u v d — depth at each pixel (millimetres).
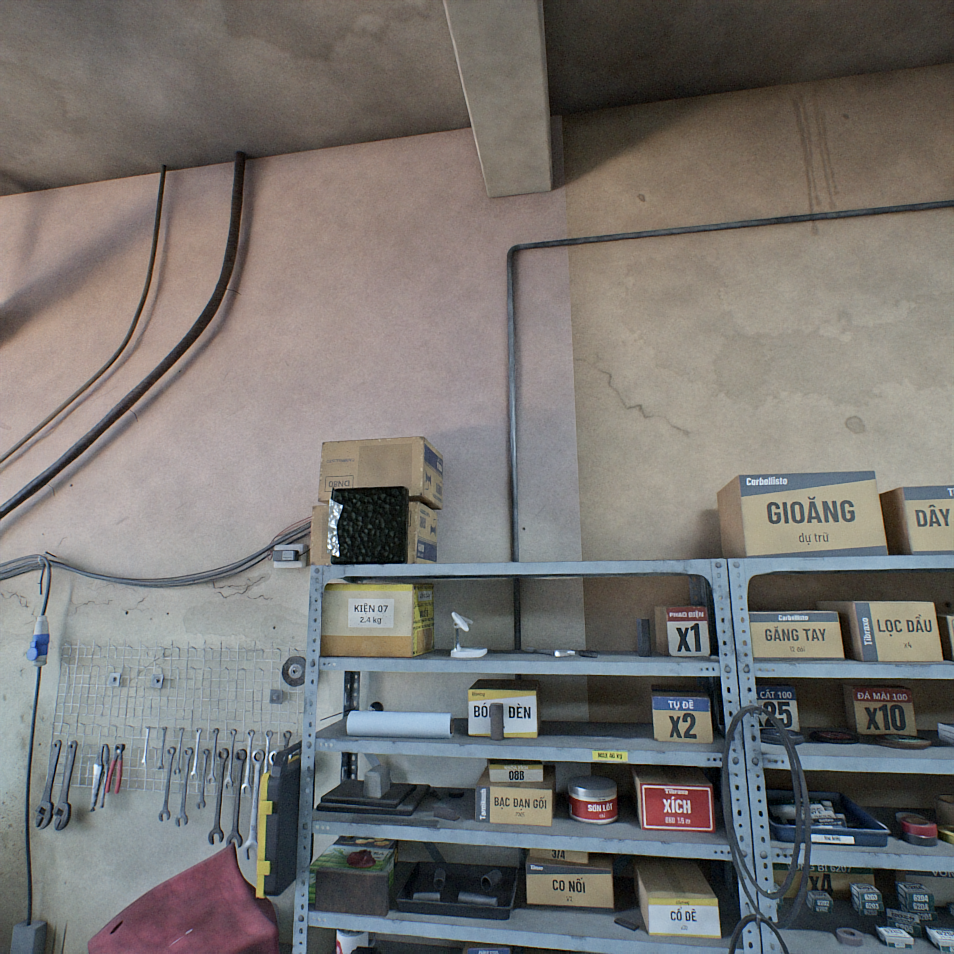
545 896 1361
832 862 1187
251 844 1669
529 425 1826
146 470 2030
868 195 1790
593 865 1365
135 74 1861
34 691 1932
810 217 1787
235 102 1973
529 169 1874
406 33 1735
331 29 1720
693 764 1267
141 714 1851
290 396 1992
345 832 1362
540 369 1857
